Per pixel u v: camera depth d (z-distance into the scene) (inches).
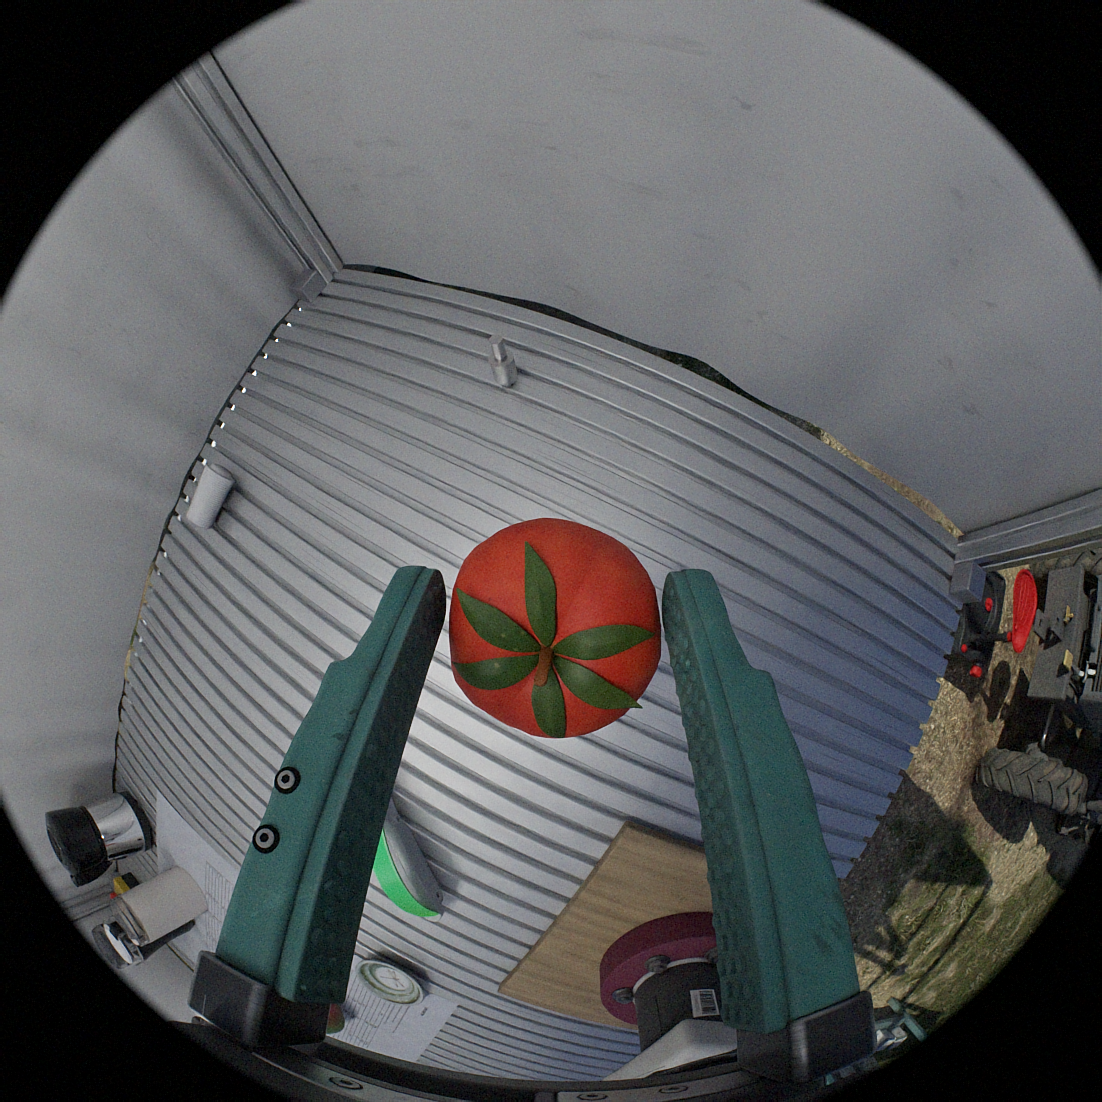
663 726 14.46
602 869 12.91
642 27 3.86
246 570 16.55
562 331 17.40
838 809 13.18
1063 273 2.79
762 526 15.43
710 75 4.70
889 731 13.53
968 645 40.44
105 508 12.93
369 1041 11.31
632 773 14.22
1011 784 27.95
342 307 18.77
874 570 14.78
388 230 15.38
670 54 4.45
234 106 6.40
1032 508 9.64
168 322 12.15
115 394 11.07
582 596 3.54
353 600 16.45
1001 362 6.60
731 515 15.58
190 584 17.00
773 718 2.45
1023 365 5.97
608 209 10.65
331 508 16.70
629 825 13.36
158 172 6.40
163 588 16.83
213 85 4.67
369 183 12.16
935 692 13.55
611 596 3.54
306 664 16.01
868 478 15.45
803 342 11.90
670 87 5.46
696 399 16.47
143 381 12.52
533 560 3.52
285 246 16.24
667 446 16.19
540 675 3.33
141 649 16.36
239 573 17.06
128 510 14.57
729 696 2.63
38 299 4.66
